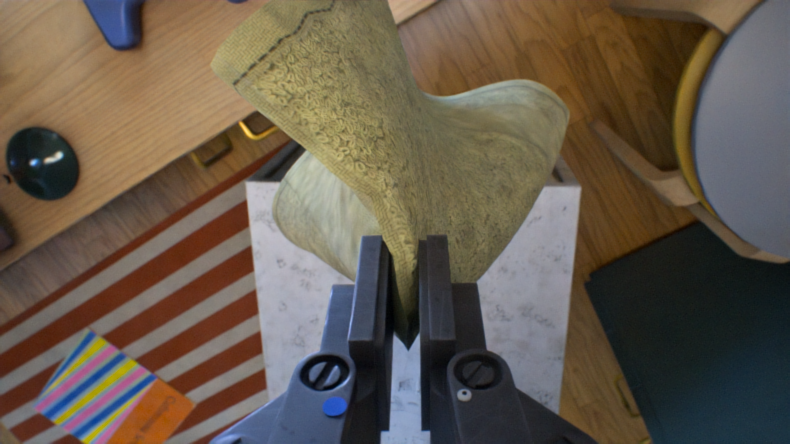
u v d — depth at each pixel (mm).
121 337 1396
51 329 1405
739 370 789
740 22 613
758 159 648
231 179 1239
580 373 1342
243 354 1386
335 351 119
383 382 126
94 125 573
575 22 1088
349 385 111
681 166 718
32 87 564
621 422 1380
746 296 906
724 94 627
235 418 1453
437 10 1099
